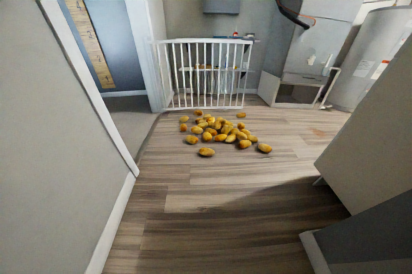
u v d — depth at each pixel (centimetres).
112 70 174.2
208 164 91.2
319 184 75.5
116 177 62.6
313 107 175.0
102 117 52.0
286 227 58.2
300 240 53.3
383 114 41.0
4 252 21.3
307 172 84.9
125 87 193.2
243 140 103.4
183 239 54.6
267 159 94.9
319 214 62.3
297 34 110.0
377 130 43.2
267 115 148.9
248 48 163.2
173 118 140.3
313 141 112.2
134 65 172.2
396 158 37.8
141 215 62.6
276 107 167.9
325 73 135.5
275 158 95.6
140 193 72.5
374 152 44.4
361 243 31.0
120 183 65.5
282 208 66.0
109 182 57.0
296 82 140.0
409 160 34.6
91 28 136.2
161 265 46.5
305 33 109.2
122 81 186.4
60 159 35.1
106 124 54.6
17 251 23.2
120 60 166.0
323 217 60.9
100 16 130.2
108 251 48.6
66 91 36.6
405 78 34.3
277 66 143.2
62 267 31.5
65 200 35.5
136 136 115.3
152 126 127.4
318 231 46.0
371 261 28.1
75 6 120.5
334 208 64.3
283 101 186.2
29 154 27.4
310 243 47.7
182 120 129.3
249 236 55.7
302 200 69.1
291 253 49.4
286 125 132.7
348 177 54.6
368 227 29.8
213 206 67.8
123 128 125.7
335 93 171.0
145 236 54.9
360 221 31.9
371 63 129.5
